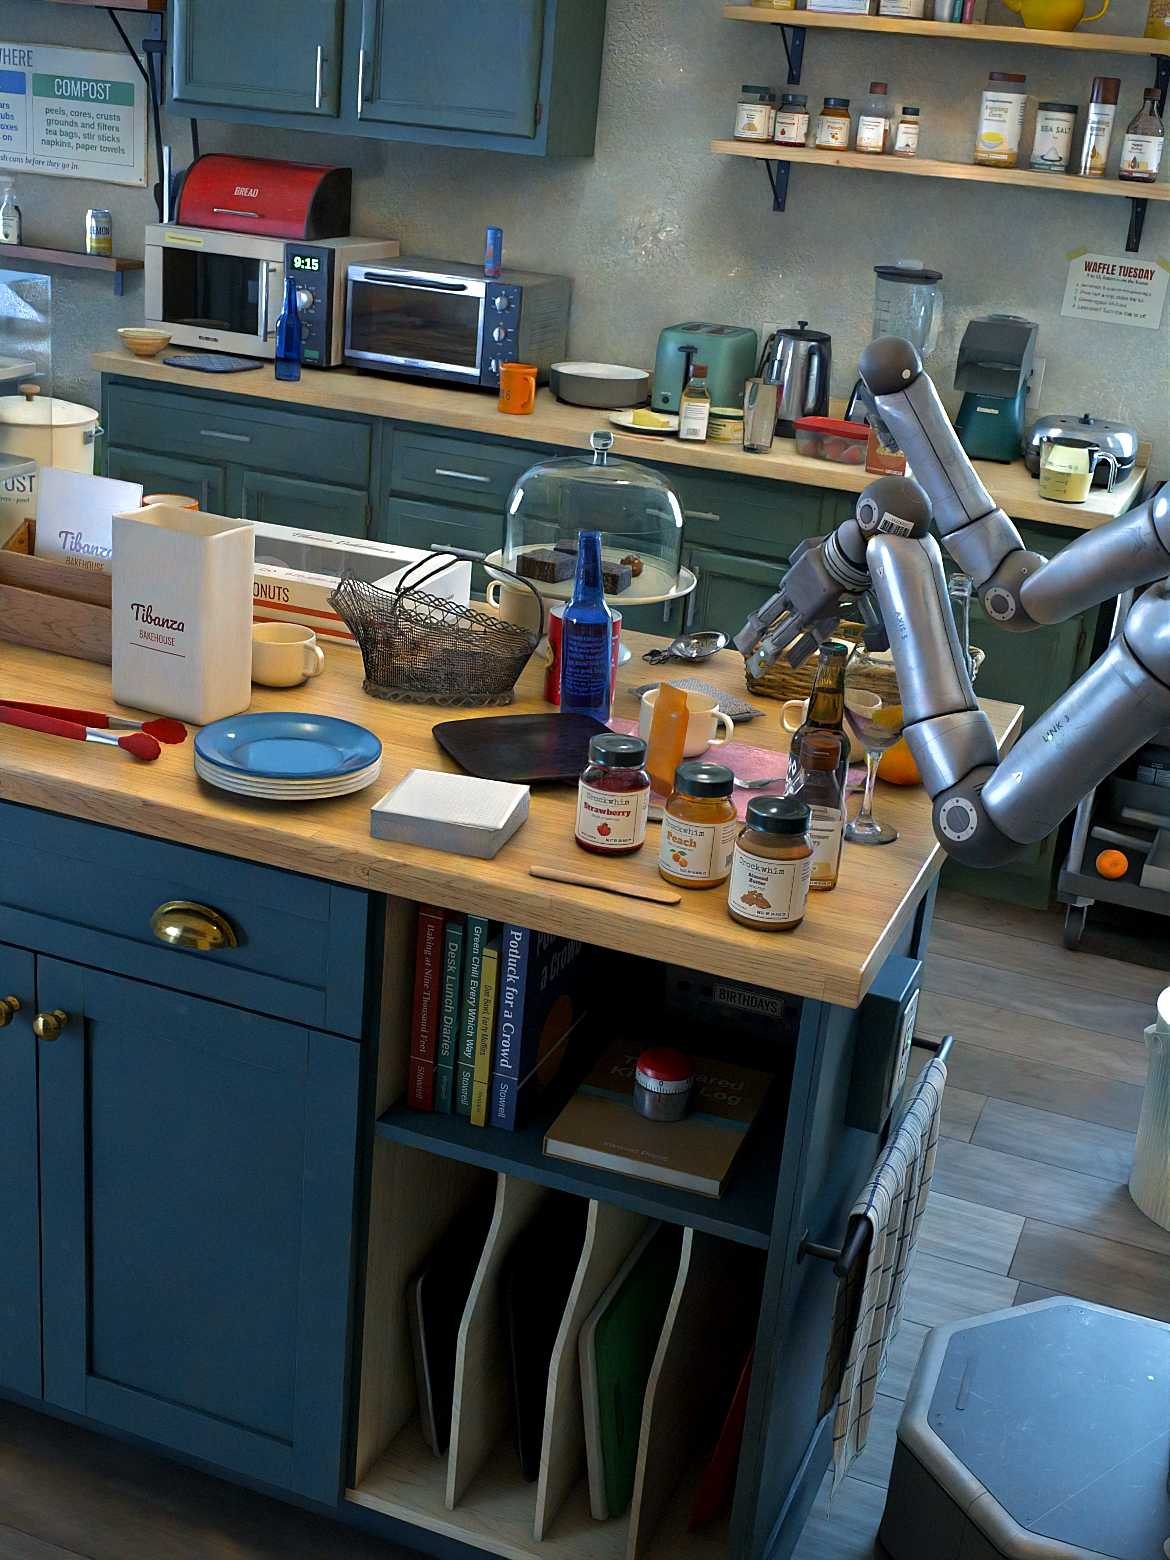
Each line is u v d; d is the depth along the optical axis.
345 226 4.716
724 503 4.091
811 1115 1.809
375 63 4.370
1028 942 4.035
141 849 1.983
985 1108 3.354
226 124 4.903
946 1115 3.319
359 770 1.957
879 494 1.839
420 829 1.875
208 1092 2.058
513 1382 2.150
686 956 1.762
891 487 1.838
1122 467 3.996
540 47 4.230
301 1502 2.297
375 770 1.986
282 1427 2.165
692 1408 2.207
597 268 4.658
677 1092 1.994
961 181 4.289
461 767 2.098
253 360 4.648
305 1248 2.063
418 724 2.219
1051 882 4.177
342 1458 2.144
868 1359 2.097
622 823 1.883
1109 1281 2.891
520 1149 1.974
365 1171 2.025
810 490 4.035
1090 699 1.686
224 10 4.473
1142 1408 2.204
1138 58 4.083
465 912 1.837
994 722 2.414
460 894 1.832
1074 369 4.321
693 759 2.178
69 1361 2.249
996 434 4.173
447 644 2.528
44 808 1.989
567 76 4.332
